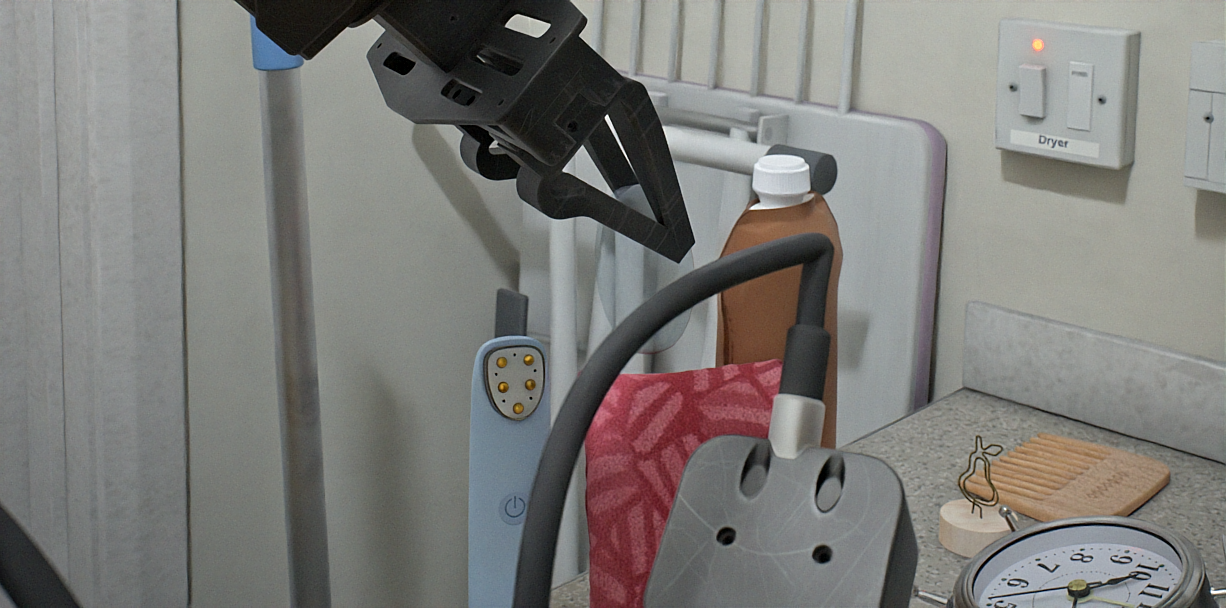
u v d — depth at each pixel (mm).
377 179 1226
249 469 1162
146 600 1091
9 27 1063
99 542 1076
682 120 1142
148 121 1057
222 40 1111
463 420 1318
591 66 474
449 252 1288
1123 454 927
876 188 1062
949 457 938
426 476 1293
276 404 1175
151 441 1082
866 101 1102
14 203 1077
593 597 681
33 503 1100
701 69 1204
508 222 1335
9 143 1071
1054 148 978
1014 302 1034
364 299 1227
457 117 488
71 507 1087
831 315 772
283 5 493
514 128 468
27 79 1057
